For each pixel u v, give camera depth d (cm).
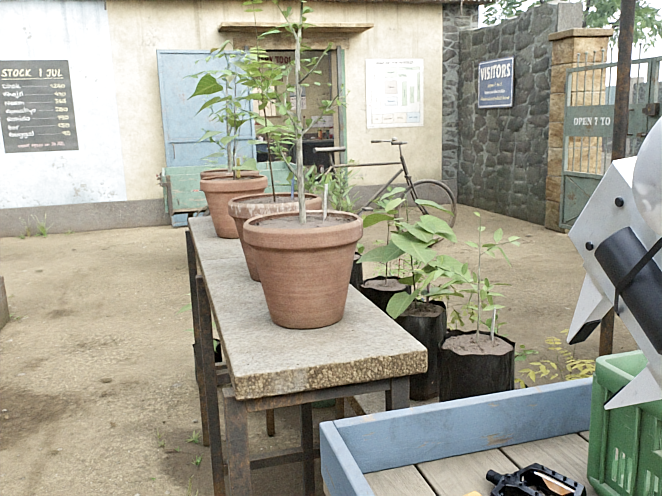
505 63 693.5
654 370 36.1
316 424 248.4
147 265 538.5
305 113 1135.8
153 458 227.4
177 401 273.6
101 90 693.9
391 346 90.3
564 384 86.1
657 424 62.1
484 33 738.3
